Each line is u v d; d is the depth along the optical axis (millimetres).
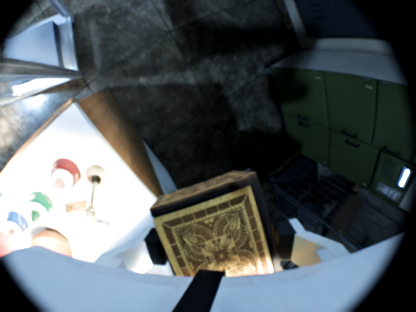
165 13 950
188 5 974
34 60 582
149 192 423
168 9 944
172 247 74
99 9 783
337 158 1172
